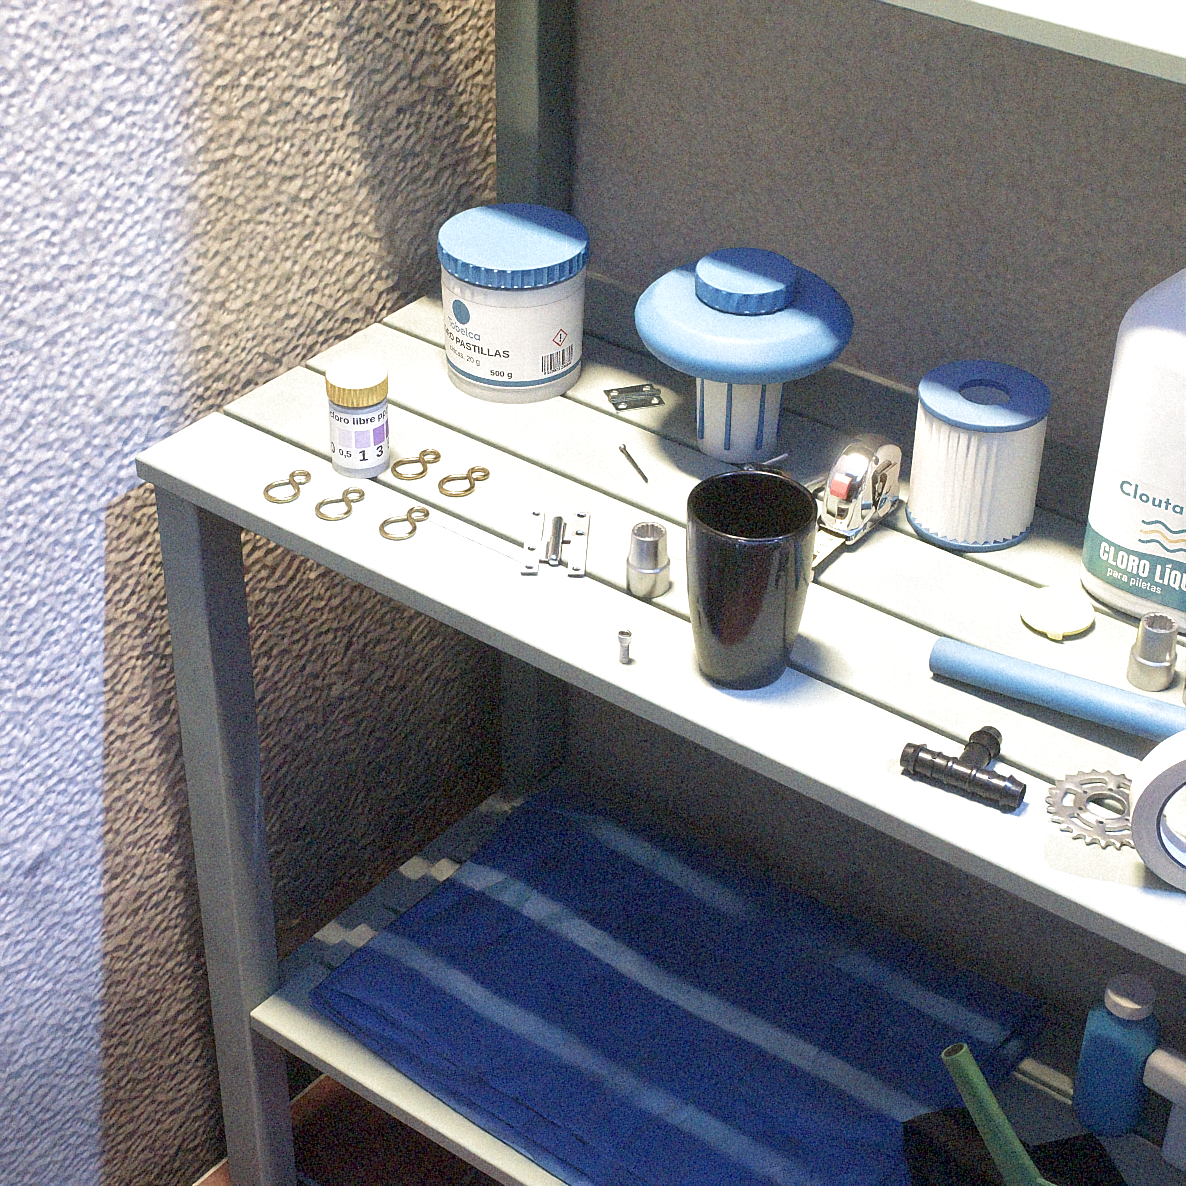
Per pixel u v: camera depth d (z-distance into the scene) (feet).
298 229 6.039
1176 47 4.400
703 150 6.159
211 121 5.637
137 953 6.607
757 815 7.216
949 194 5.744
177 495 5.658
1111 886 4.464
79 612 5.893
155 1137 7.012
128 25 5.307
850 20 5.692
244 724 6.152
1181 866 4.410
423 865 7.281
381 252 6.350
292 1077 7.517
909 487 5.500
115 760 6.219
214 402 6.019
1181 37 4.442
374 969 6.727
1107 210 5.490
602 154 6.383
